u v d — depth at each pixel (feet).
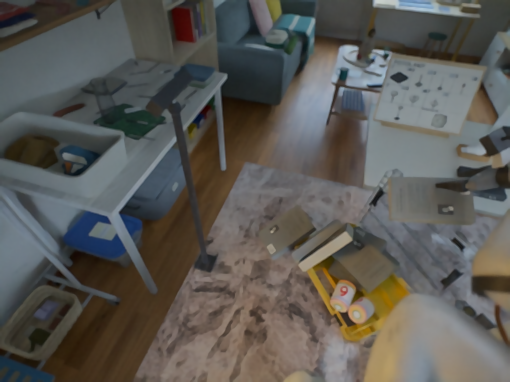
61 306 5.010
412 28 13.670
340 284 2.850
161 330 2.737
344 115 9.138
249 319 2.825
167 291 5.603
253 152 8.494
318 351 2.648
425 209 2.277
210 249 3.343
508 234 1.014
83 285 5.644
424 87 4.829
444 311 0.995
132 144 4.422
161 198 6.504
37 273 5.440
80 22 5.098
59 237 5.741
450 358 0.918
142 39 6.273
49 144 4.295
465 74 4.640
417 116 4.982
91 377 4.622
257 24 10.581
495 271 0.966
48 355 4.461
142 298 5.500
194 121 9.004
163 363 2.553
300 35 11.073
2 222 4.590
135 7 5.829
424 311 0.994
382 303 2.958
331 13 14.006
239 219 3.646
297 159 8.330
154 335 5.064
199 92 5.529
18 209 4.547
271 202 3.849
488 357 0.892
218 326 2.774
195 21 7.228
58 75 4.929
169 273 5.857
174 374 2.499
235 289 3.027
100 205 3.600
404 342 0.945
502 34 10.974
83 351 4.869
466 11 11.334
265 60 8.496
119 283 5.689
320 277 3.141
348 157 8.445
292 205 3.823
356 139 9.042
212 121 9.484
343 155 8.501
